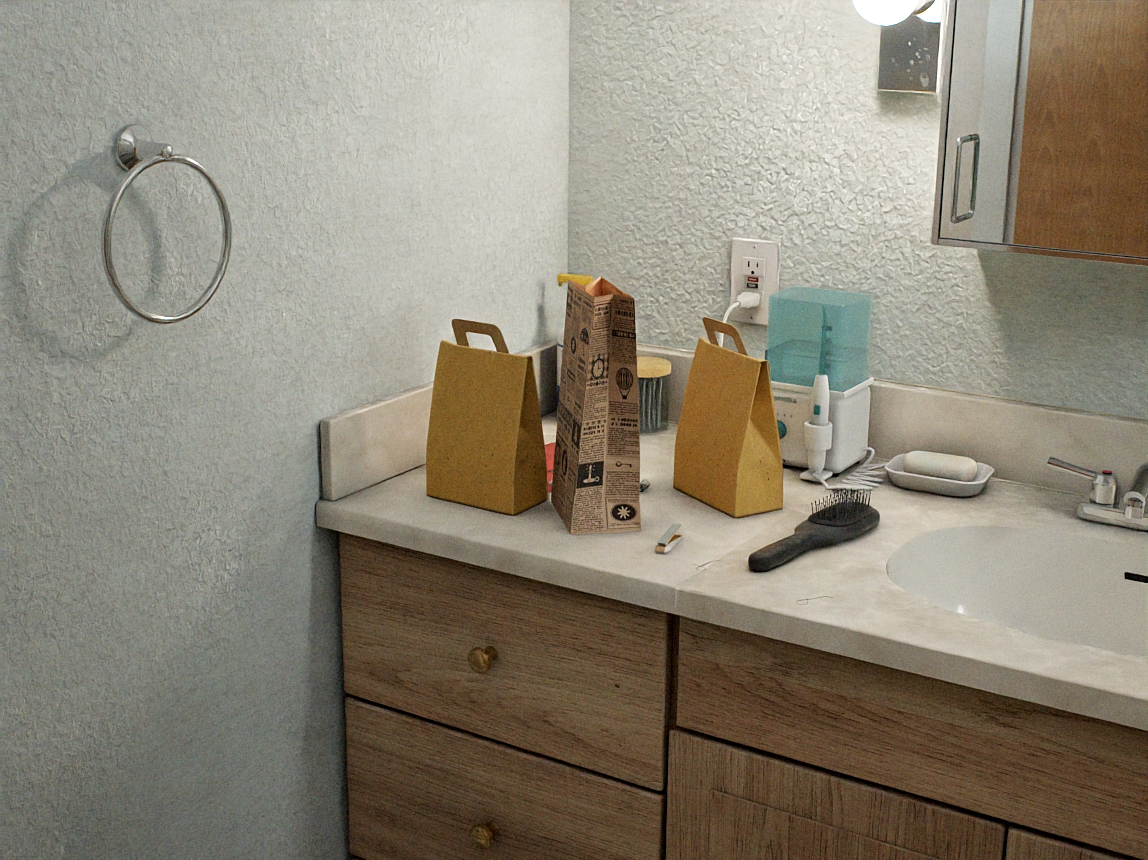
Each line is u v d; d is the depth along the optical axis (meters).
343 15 1.785
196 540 1.715
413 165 1.934
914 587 1.786
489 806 1.863
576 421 1.757
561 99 2.190
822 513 1.771
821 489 1.932
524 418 1.838
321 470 1.875
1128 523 1.800
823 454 1.948
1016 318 1.935
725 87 2.073
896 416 2.026
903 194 1.976
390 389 1.964
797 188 2.051
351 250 1.860
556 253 2.240
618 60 2.149
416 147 1.934
